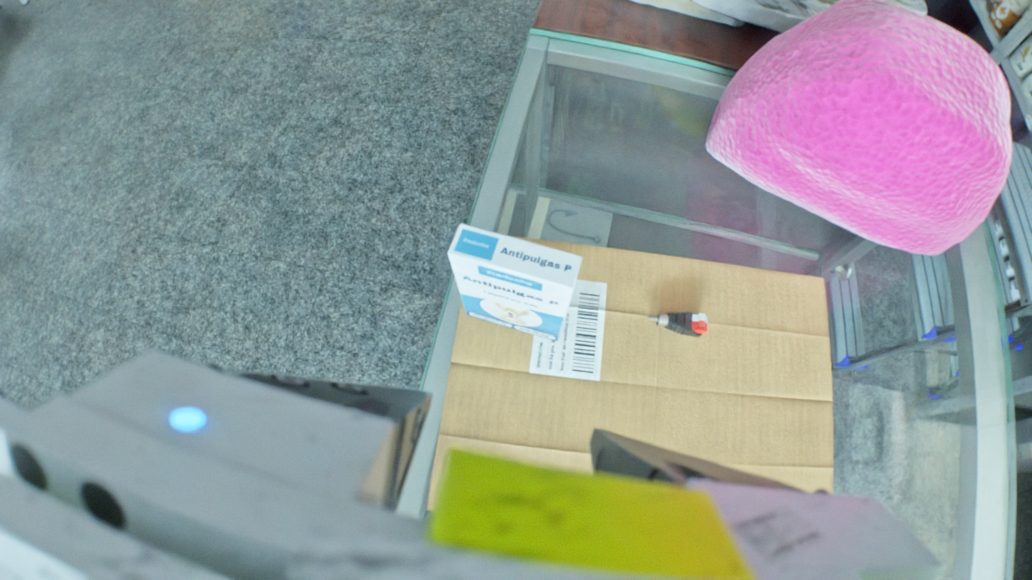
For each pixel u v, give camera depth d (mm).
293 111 1587
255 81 1649
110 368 1241
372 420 68
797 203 378
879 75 247
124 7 1917
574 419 336
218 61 1703
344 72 1652
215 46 1740
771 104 322
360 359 1275
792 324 362
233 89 1638
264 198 1455
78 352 1254
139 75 1701
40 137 1600
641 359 351
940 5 1623
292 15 1792
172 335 1286
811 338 358
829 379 345
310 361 1270
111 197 1468
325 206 1443
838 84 269
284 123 1567
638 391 343
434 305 1332
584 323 361
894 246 346
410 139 1534
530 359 351
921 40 241
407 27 1740
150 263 1371
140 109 1623
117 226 1423
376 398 97
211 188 1472
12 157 1566
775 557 54
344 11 1788
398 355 1281
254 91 1630
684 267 378
